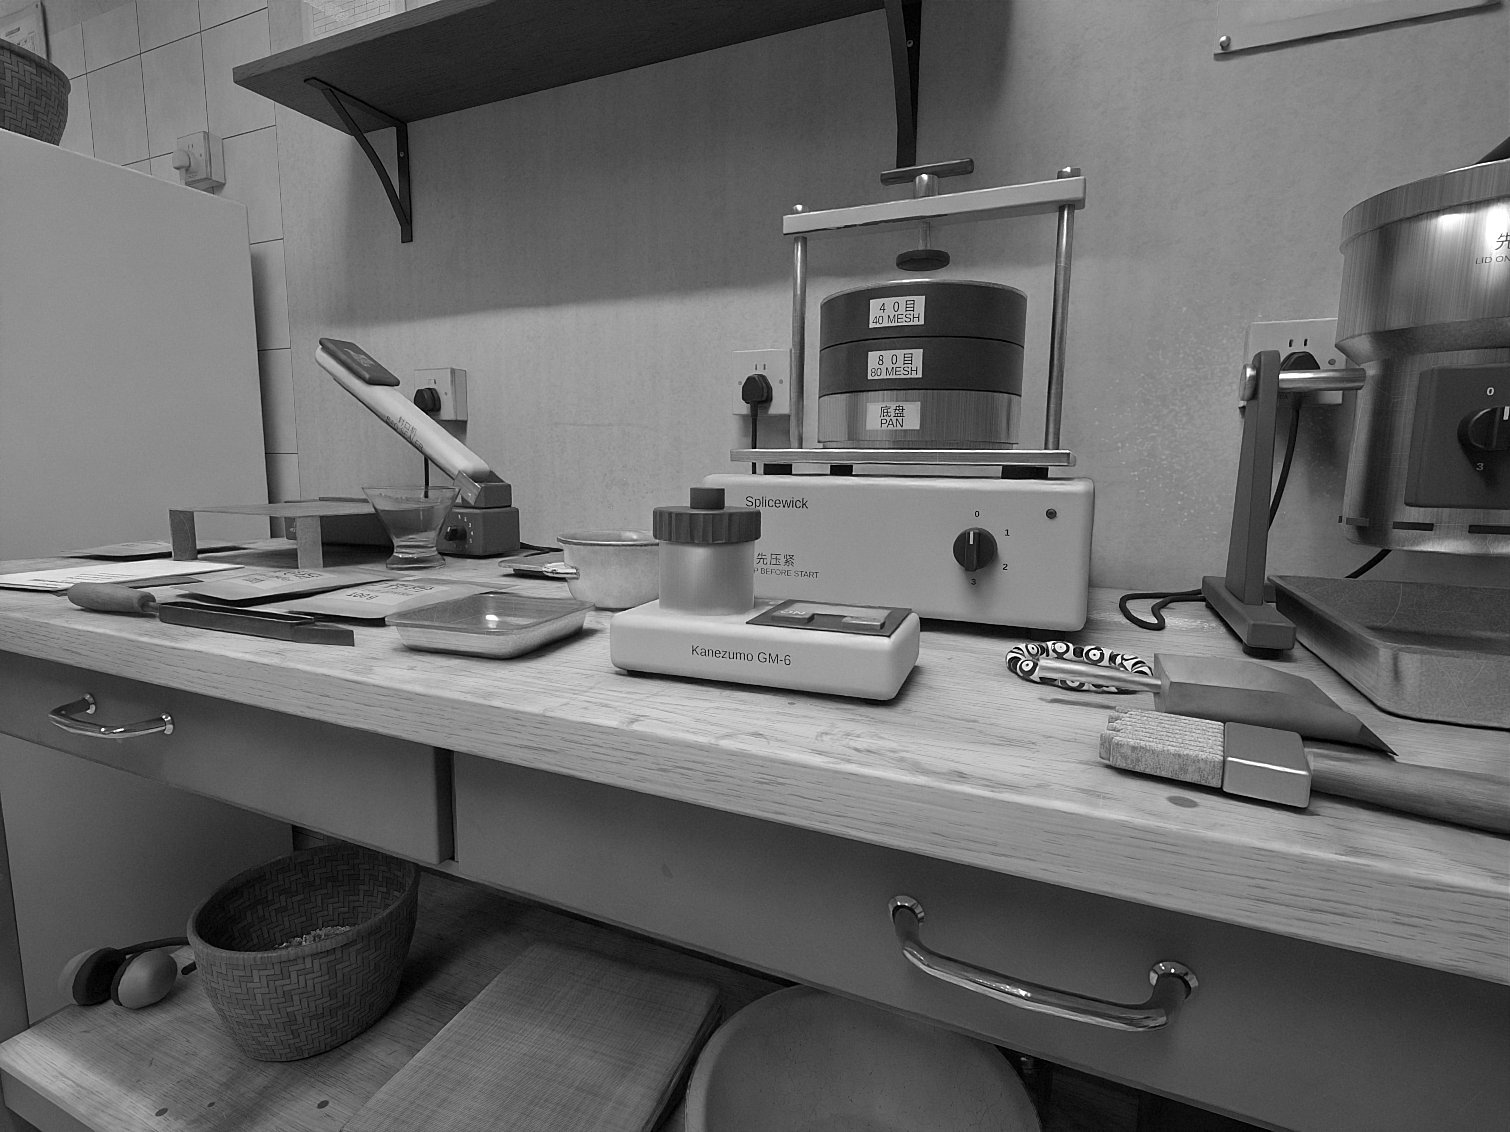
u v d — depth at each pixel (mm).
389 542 1128
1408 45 724
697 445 1090
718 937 458
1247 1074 346
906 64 870
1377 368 584
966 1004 398
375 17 1237
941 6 890
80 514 1164
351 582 789
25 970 1138
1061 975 375
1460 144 716
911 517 619
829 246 978
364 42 1004
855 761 353
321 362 1164
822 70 955
